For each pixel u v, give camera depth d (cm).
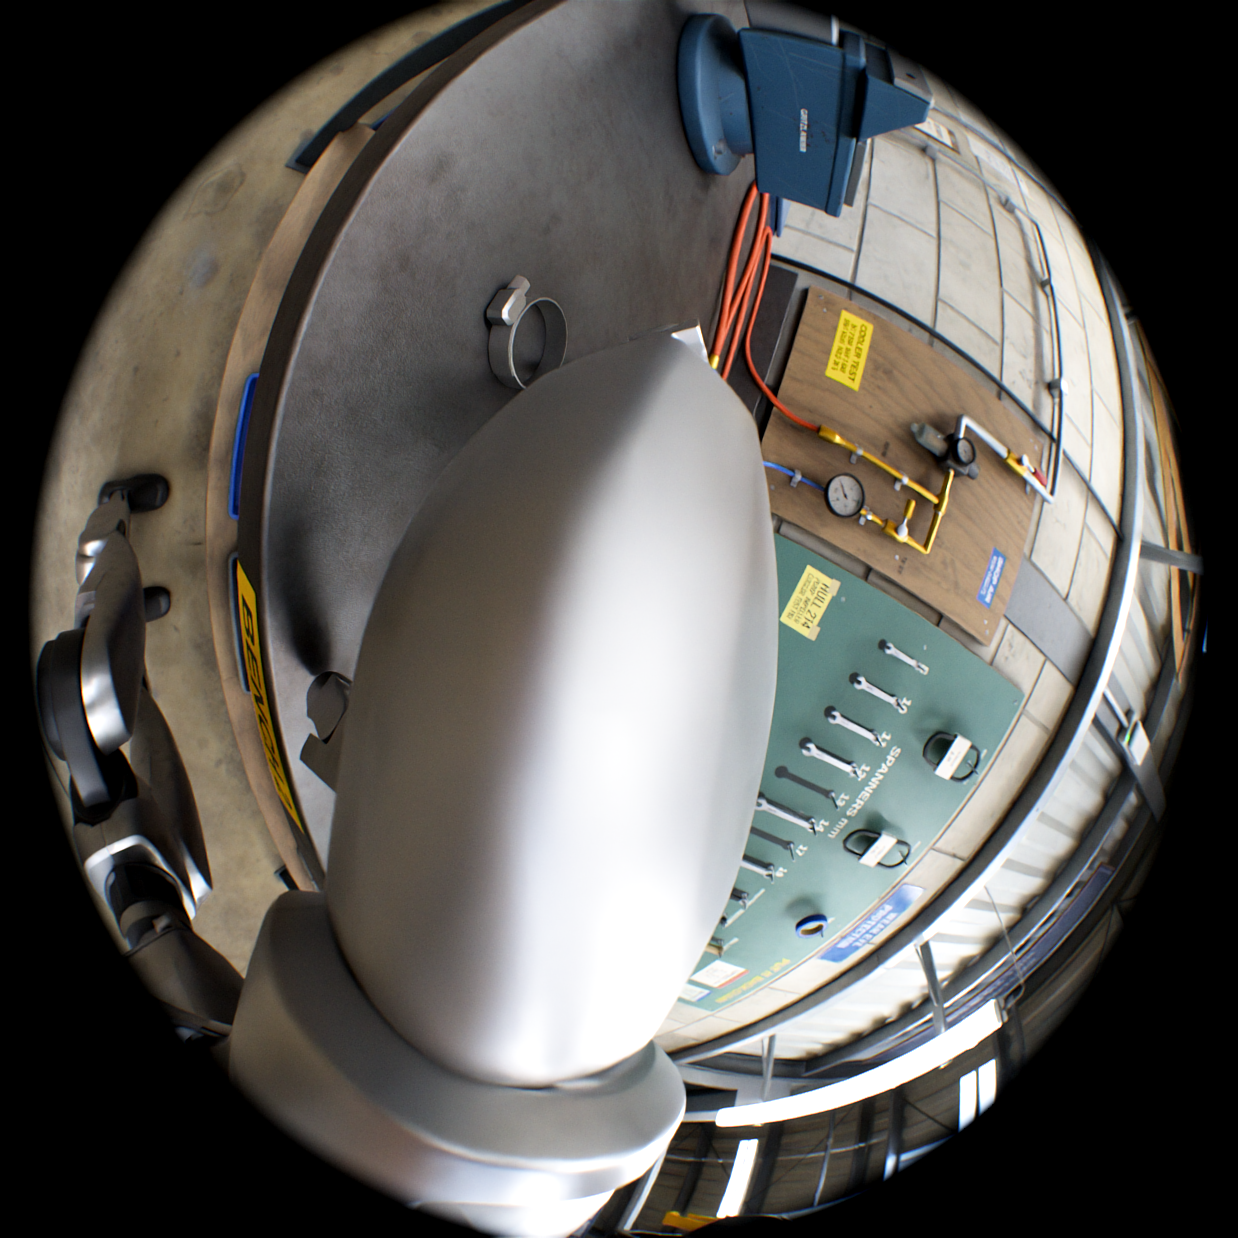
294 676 8.9
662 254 18.2
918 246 37.0
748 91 6.3
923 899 63.4
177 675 39.4
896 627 58.7
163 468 25.9
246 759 51.8
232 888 51.9
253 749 54.0
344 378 6.9
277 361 5.3
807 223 46.9
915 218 33.6
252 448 6.3
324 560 8.9
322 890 14.1
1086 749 44.6
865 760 64.9
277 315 5.3
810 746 66.7
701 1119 113.7
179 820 12.8
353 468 8.7
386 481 10.2
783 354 58.3
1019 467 38.0
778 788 73.2
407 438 10.2
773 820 74.9
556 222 10.0
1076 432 28.0
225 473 34.4
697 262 23.6
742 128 9.7
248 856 62.7
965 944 69.4
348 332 6.2
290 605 8.1
